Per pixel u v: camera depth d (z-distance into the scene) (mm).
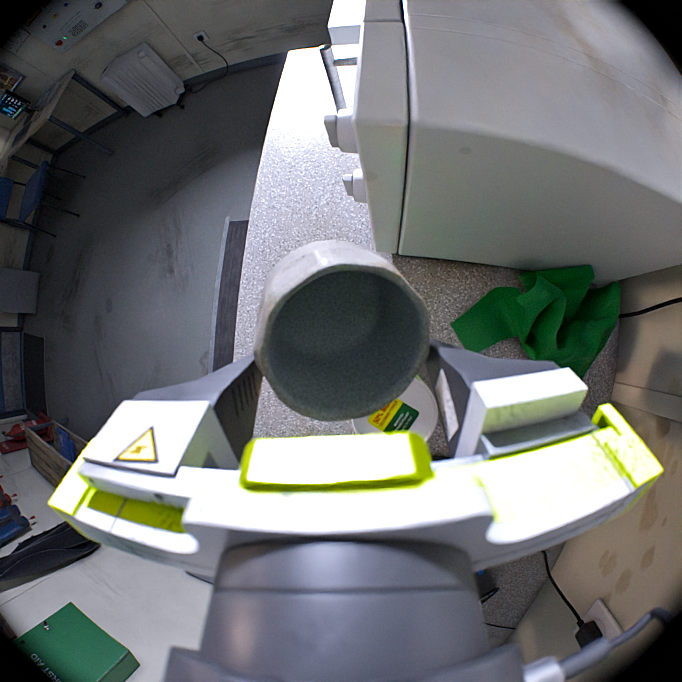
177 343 1498
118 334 1607
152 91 1278
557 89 95
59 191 1874
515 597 332
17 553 527
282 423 413
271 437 417
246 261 423
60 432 1542
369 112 120
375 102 119
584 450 57
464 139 119
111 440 67
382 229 281
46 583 572
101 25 673
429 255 346
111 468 59
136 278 1570
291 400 123
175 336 1501
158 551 51
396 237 300
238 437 99
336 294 162
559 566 306
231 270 1424
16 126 1171
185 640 653
